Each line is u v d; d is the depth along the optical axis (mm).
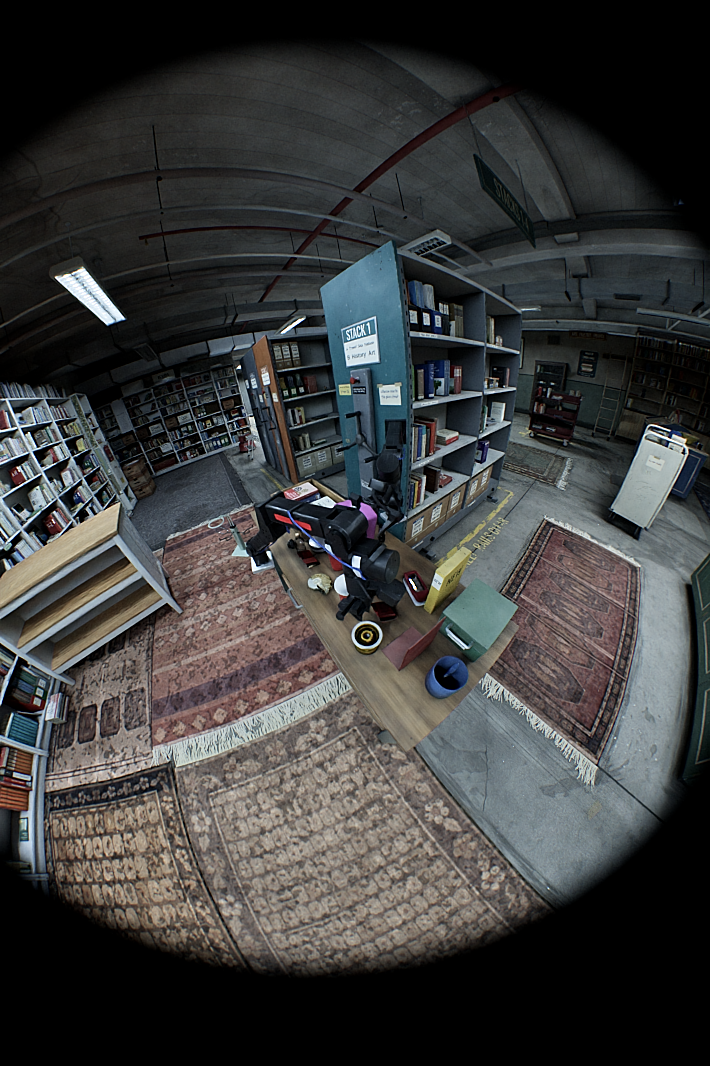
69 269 605
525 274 2029
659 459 734
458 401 1486
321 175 796
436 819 375
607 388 2590
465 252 1489
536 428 3332
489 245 1238
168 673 1113
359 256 2250
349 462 1657
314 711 900
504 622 410
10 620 704
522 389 4976
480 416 1383
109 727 750
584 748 335
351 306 940
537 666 766
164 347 4156
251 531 2379
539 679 709
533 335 3916
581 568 1113
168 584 1839
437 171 635
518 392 5130
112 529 1086
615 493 1607
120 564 1290
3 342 988
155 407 4752
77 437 2614
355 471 1634
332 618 631
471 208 980
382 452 647
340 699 937
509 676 792
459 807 388
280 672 1108
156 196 635
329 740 768
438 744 650
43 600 938
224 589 1722
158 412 4843
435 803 434
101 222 476
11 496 1234
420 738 319
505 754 503
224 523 2613
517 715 622
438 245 1285
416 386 1046
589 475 2045
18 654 643
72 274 666
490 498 2080
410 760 622
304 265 2402
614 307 1753
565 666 690
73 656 941
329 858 310
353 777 606
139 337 2241
